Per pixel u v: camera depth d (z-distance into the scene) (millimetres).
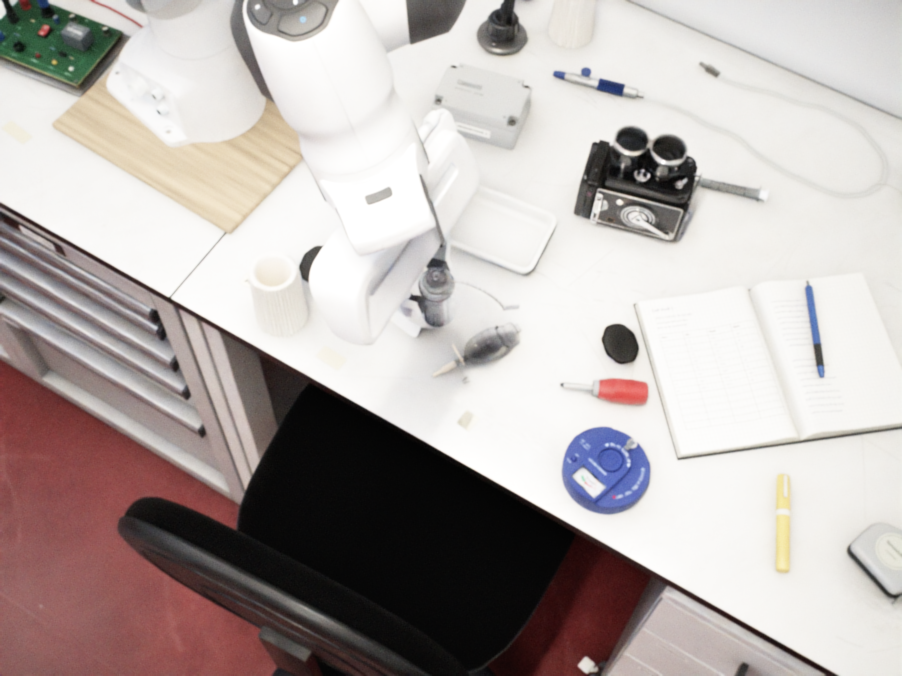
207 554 1069
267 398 1732
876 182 1483
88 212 1421
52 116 1499
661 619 1382
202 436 1890
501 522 1581
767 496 1253
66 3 1605
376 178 805
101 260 1390
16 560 2106
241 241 1406
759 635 1186
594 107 1535
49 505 2162
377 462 1621
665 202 1362
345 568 1541
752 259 1415
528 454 1270
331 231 1418
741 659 1341
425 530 1571
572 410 1300
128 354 1774
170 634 2044
